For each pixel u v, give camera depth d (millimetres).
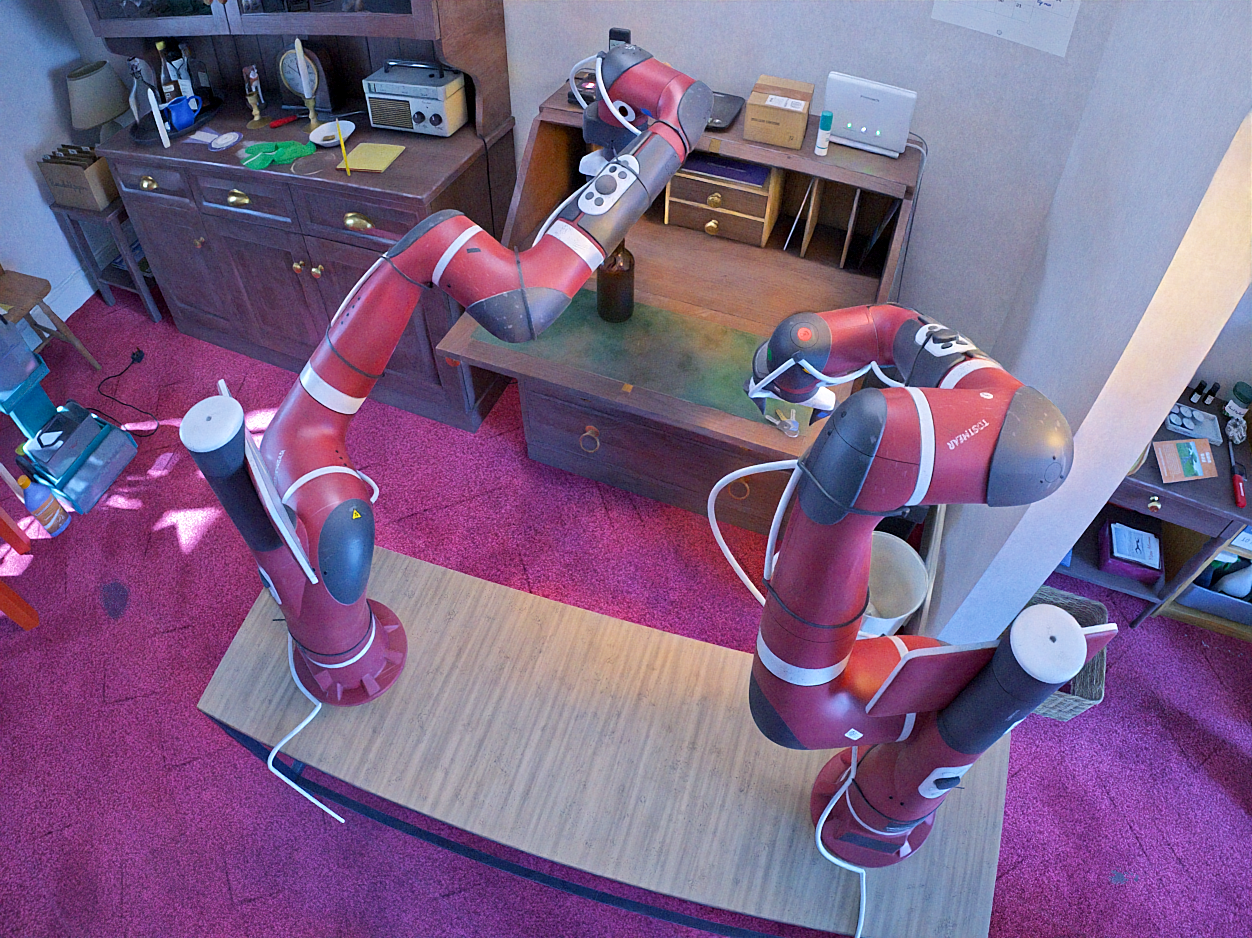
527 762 1145
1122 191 1058
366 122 1949
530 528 2123
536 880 1396
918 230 1786
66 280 2678
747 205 1688
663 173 1066
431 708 1198
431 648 1270
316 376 1070
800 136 1497
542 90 1894
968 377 723
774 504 1999
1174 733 1672
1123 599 1958
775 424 1396
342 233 1898
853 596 708
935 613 1693
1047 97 1407
